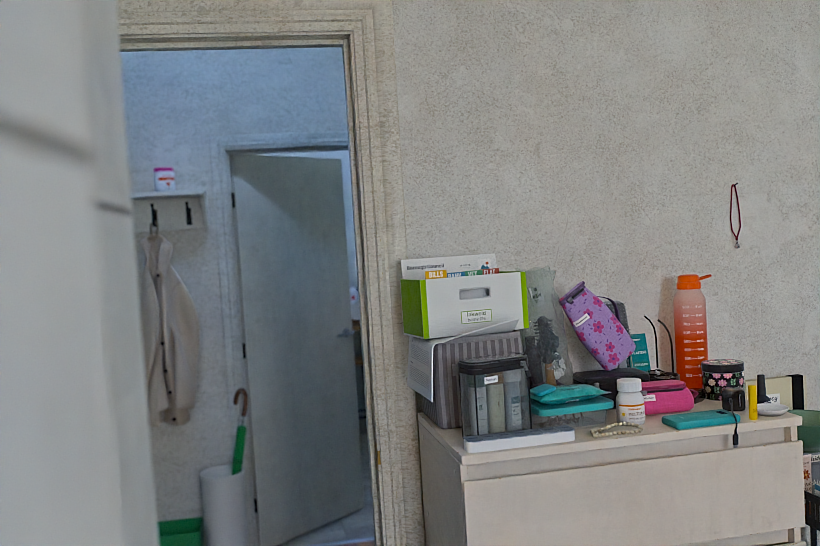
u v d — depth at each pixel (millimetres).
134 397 758
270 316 4152
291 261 4269
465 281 1712
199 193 3681
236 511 3731
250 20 1791
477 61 1908
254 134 3898
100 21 714
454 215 1910
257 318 4086
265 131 3921
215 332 3910
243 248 4025
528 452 1516
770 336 2075
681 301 1901
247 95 3900
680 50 2002
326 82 3967
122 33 1750
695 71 2011
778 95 2055
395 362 1881
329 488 4453
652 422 1652
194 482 3916
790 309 2083
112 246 697
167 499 3896
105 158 693
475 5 1902
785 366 2086
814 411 1964
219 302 3909
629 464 1554
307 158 4372
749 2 2032
